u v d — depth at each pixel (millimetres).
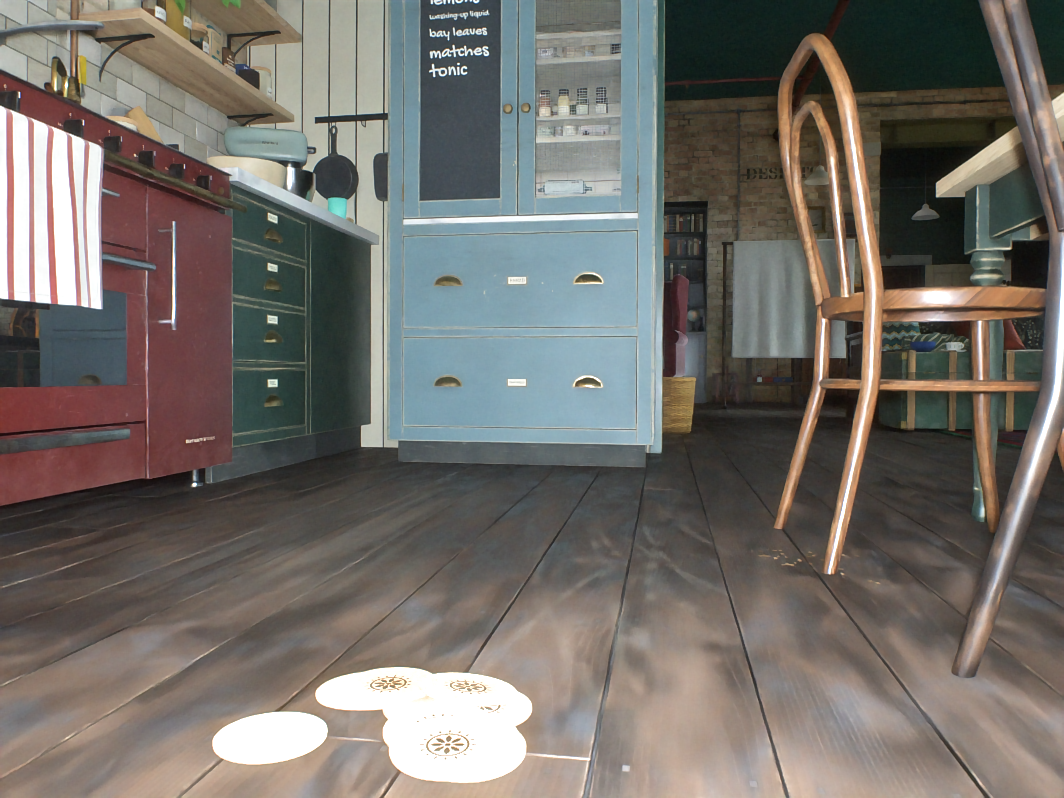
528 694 795
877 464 2860
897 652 916
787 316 7453
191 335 2074
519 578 1249
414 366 2836
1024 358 4386
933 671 856
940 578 1252
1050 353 782
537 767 646
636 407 2865
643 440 2711
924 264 12930
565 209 2737
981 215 1705
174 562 1343
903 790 608
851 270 7355
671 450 3370
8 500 1494
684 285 6309
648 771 640
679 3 6920
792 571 1297
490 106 2777
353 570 1295
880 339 1293
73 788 605
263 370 2503
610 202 2712
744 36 7589
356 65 3413
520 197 2761
